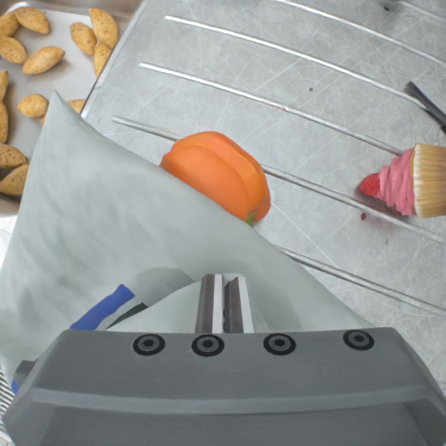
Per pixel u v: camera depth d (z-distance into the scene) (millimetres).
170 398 66
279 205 298
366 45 314
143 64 317
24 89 706
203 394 67
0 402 1167
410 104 305
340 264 290
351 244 292
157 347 80
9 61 700
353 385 67
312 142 304
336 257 291
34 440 72
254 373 72
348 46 314
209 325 108
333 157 301
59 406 66
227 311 118
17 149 659
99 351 79
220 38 320
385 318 283
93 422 62
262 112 309
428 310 279
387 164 298
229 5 325
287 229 295
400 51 312
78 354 77
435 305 282
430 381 69
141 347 80
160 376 72
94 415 64
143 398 66
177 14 326
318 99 308
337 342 80
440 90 305
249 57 316
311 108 308
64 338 83
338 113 306
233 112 310
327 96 308
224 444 58
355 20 318
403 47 312
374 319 283
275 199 299
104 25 662
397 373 69
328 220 295
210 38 321
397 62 311
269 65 314
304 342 81
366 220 293
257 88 312
